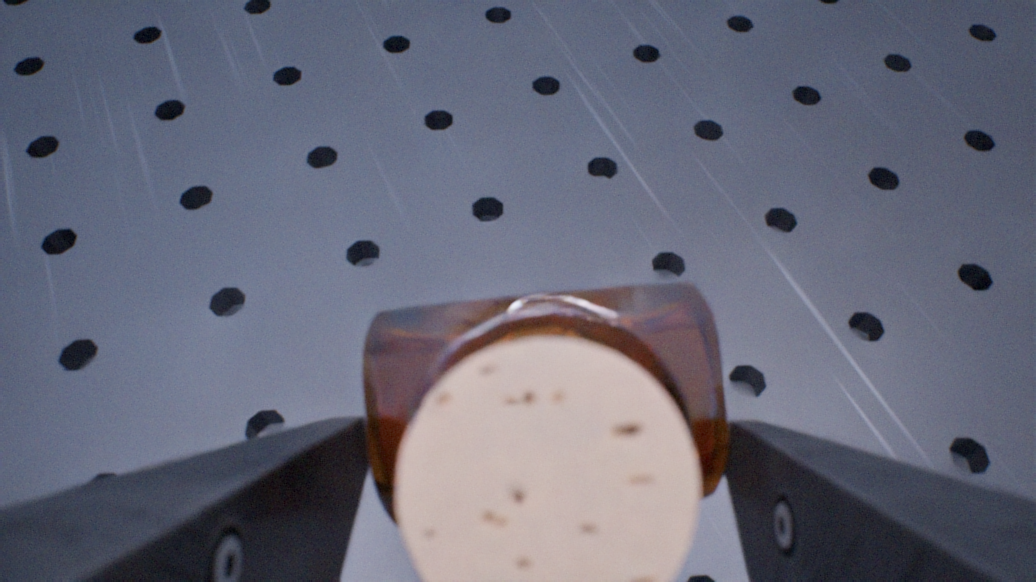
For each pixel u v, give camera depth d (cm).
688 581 22.7
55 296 26.7
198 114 31.5
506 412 6.6
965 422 24.7
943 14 35.8
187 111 31.6
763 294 27.2
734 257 28.0
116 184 29.4
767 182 30.0
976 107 32.5
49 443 23.8
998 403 25.1
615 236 28.5
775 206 29.4
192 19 34.7
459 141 30.9
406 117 31.6
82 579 5.1
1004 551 5.8
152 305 26.5
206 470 8.4
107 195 29.1
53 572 5.2
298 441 10.3
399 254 27.9
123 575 5.6
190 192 29.6
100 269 27.3
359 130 31.2
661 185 29.8
